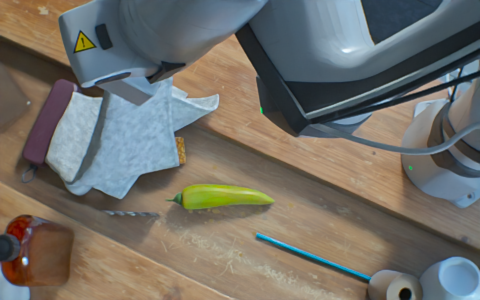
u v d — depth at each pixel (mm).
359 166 818
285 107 373
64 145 810
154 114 741
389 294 722
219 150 856
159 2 329
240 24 343
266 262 814
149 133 764
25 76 882
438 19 308
